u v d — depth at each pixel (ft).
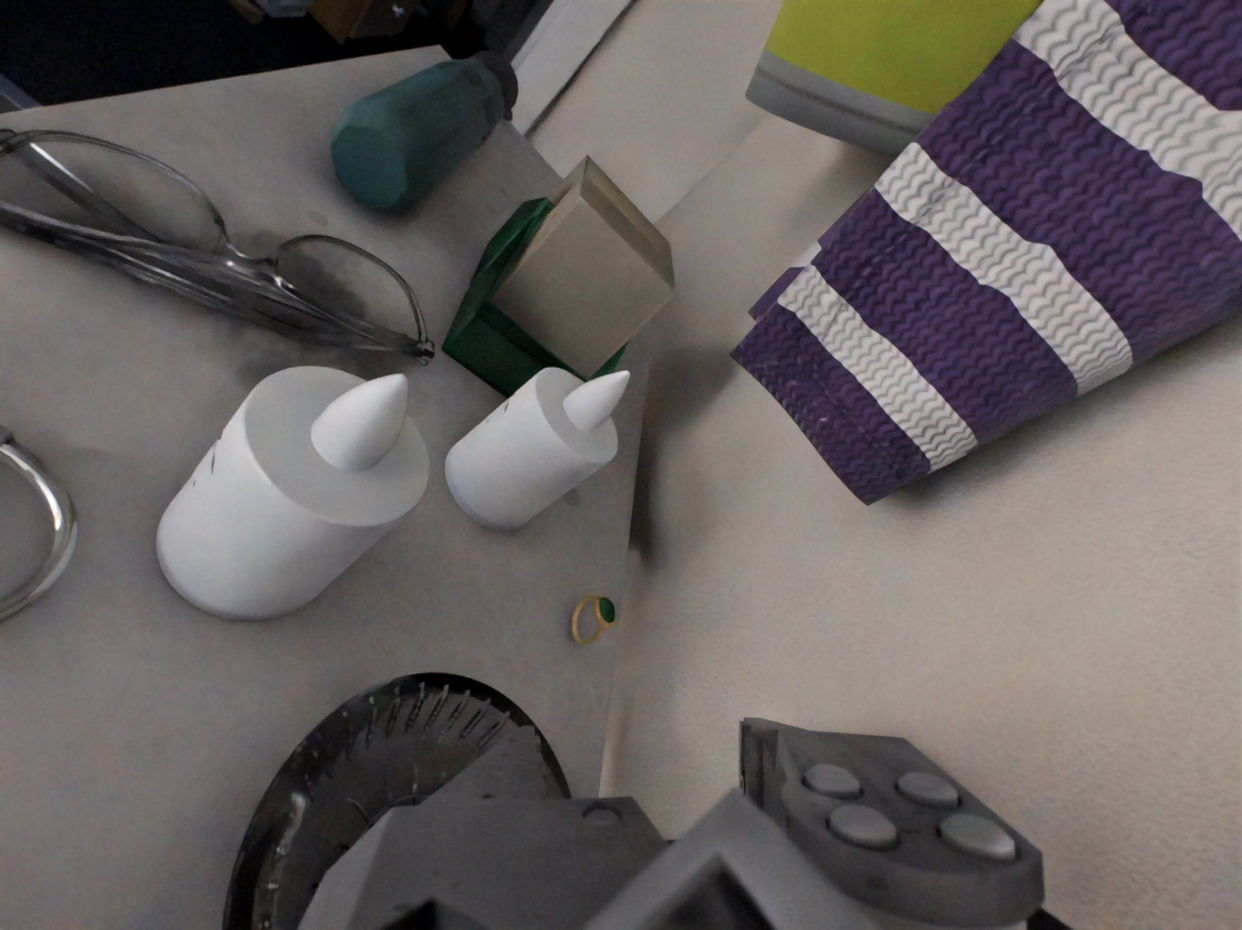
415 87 0.957
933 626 0.568
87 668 0.410
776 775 0.274
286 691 0.495
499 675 0.662
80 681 0.404
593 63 2.514
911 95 1.047
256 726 0.466
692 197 2.649
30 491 0.437
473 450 0.727
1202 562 0.445
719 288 1.623
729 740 0.658
